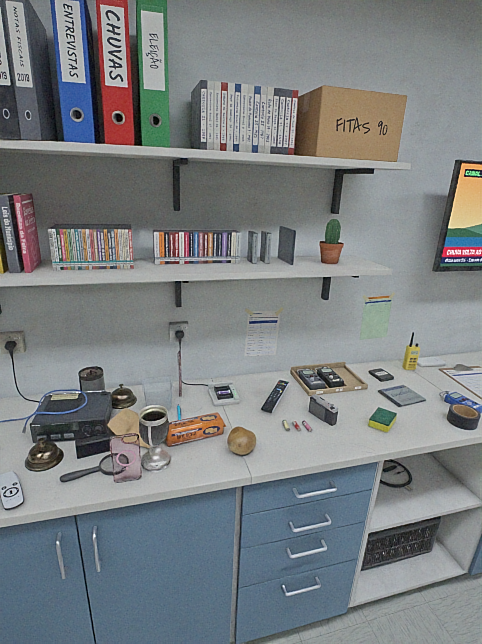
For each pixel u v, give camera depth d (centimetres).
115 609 117.6
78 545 105.5
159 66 99.2
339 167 133.5
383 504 155.3
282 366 175.1
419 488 164.3
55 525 101.2
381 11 134.5
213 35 123.6
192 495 110.1
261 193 145.4
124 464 105.7
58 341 144.0
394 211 163.2
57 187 126.6
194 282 150.4
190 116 129.9
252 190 144.1
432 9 138.9
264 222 149.6
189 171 135.9
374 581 163.6
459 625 157.8
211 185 139.5
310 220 154.4
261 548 125.7
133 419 129.9
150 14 94.9
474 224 154.5
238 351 166.3
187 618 128.0
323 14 130.0
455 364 186.4
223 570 124.5
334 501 127.3
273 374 169.6
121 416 126.6
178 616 126.4
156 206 137.0
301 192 149.5
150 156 112.0
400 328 186.0
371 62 139.6
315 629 154.7
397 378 170.6
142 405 142.7
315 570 137.4
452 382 169.0
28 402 141.3
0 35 87.9
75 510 98.6
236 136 115.3
